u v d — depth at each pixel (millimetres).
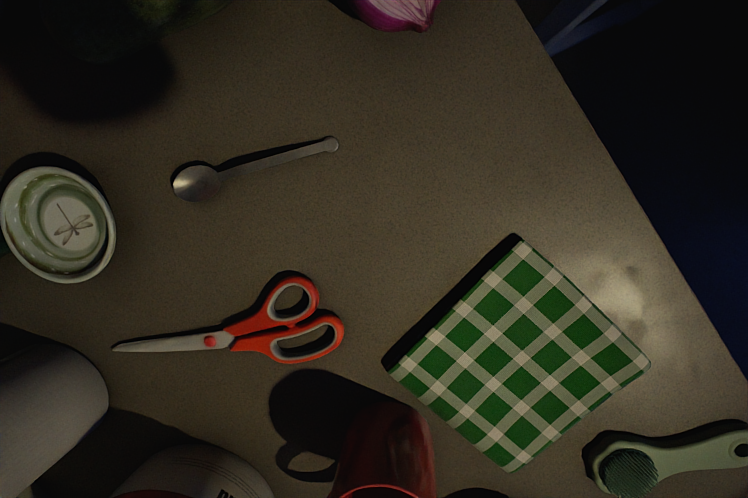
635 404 348
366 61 302
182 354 370
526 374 342
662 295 325
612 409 351
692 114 1107
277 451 386
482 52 295
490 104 302
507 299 326
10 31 316
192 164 329
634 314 330
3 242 341
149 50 311
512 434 352
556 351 334
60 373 347
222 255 345
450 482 380
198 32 306
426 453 321
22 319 374
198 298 356
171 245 346
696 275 1205
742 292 1206
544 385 343
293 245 338
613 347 323
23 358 346
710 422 347
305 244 337
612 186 309
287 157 313
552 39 689
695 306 325
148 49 311
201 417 384
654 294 325
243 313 356
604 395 337
